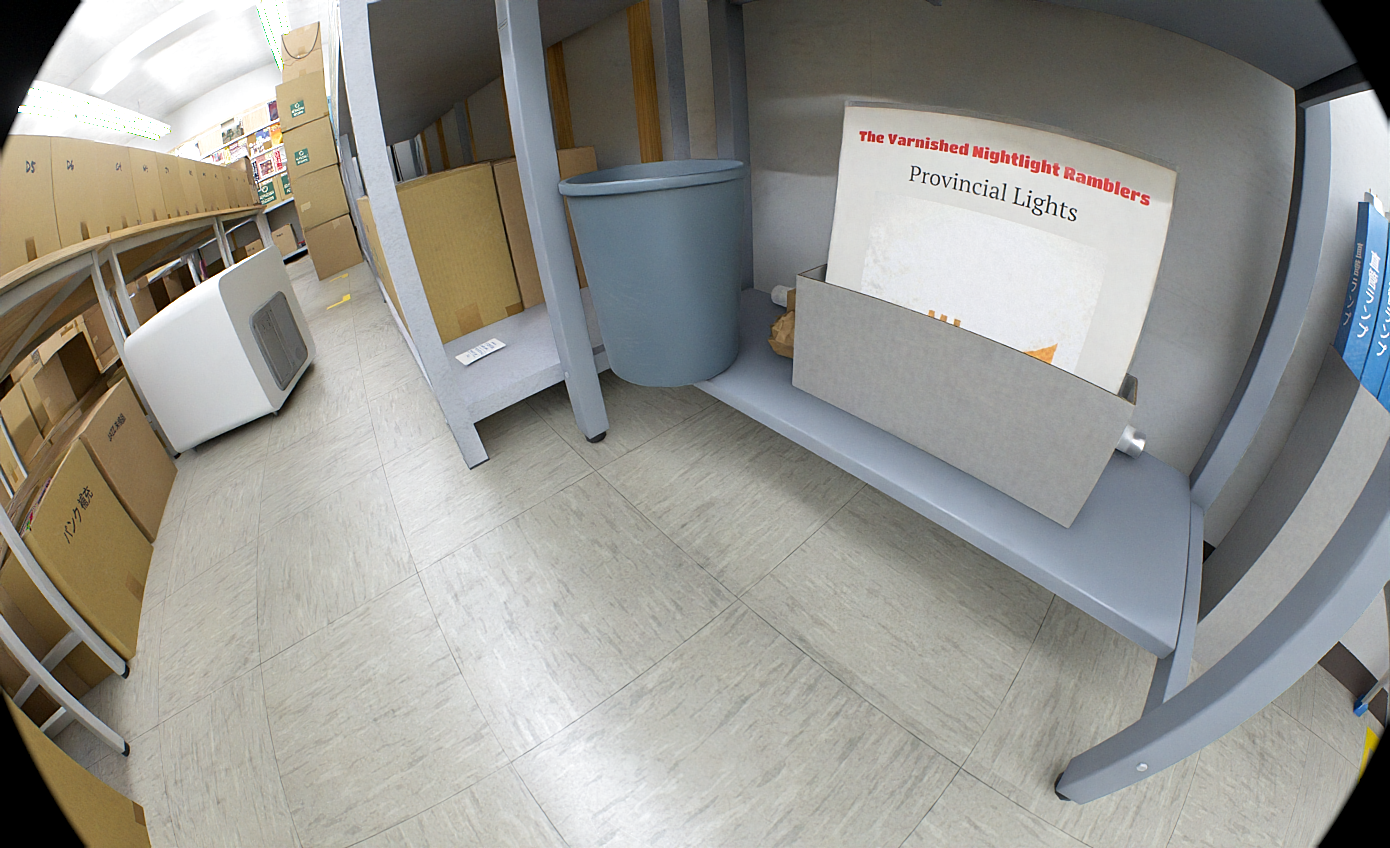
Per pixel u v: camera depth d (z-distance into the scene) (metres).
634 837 0.289
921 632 0.433
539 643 0.455
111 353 1.571
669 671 0.427
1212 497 0.305
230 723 0.293
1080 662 0.356
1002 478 0.371
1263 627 0.105
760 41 0.580
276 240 3.578
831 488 0.622
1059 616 0.409
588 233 0.452
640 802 0.317
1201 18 0.087
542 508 0.625
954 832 0.255
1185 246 0.294
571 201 0.445
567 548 0.565
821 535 0.557
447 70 0.804
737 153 0.660
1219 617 0.262
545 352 0.774
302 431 0.837
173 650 0.344
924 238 0.374
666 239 0.435
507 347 0.806
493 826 0.286
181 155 2.297
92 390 0.605
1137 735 0.184
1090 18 0.239
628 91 0.858
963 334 0.347
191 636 0.378
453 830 0.275
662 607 0.491
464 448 0.677
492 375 0.724
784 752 0.349
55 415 0.478
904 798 0.294
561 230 0.538
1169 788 0.190
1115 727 0.280
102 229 0.389
